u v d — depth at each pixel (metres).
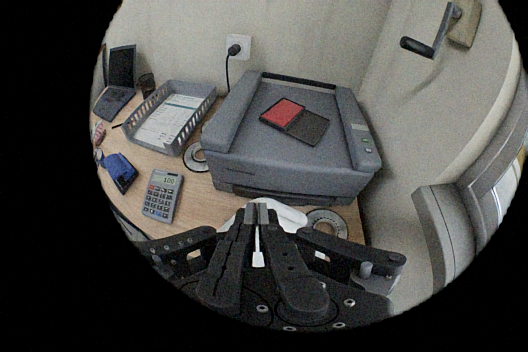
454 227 0.195
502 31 0.121
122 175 0.265
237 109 0.362
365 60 0.640
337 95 0.539
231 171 0.328
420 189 0.265
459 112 0.237
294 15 0.540
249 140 0.343
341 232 0.367
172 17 0.495
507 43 0.116
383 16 0.536
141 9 0.429
